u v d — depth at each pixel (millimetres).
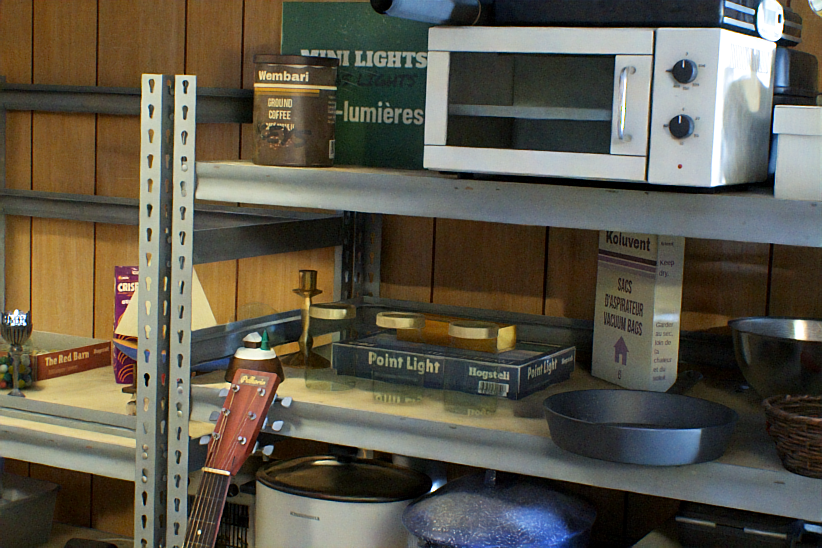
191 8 2923
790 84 2100
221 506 2058
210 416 2162
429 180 1995
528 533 1963
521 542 1942
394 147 2240
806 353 2097
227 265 2938
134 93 2928
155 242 2217
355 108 2263
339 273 2775
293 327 2527
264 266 2897
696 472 1857
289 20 2299
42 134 3131
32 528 2950
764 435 2017
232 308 2942
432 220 2714
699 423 1988
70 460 2343
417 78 2213
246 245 2445
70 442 2335
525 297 2641
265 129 2146
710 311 2484
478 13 1934
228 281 2940
